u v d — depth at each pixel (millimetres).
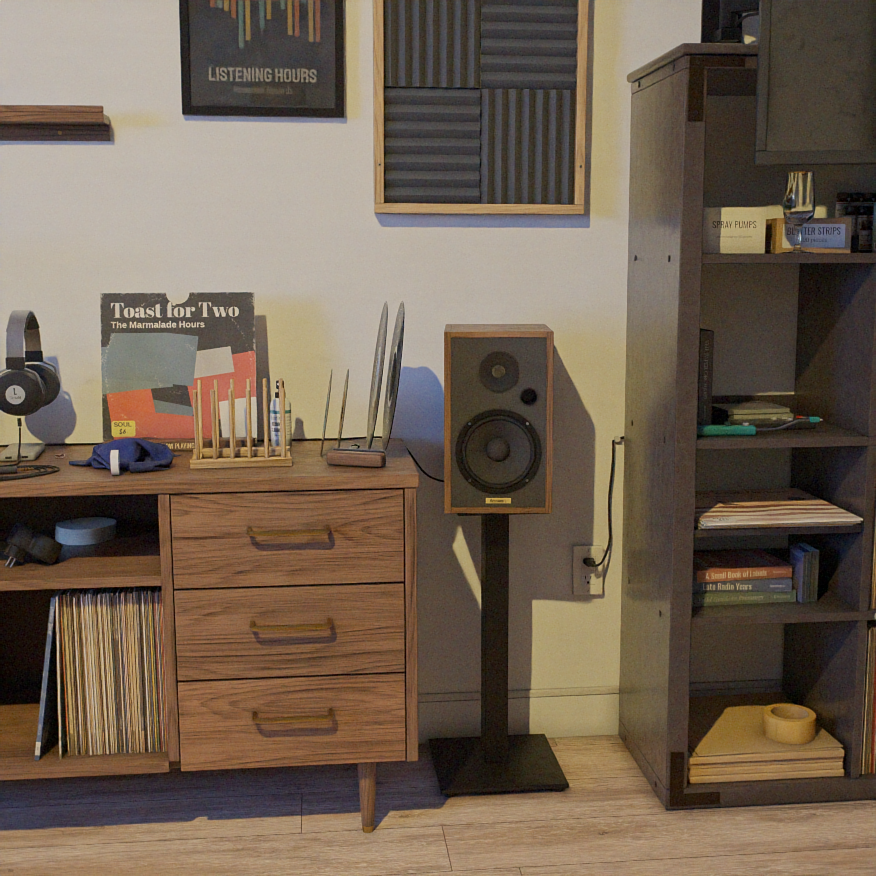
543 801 2481
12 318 2337
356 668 2244
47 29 2467
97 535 2427
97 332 2570
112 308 2477
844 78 2124
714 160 2652
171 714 2222
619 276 2669
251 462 2267
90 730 2259
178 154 2532
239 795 2514
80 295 2555
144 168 2529
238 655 2217
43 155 2504
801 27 2118
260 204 2565
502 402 2387
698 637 2820
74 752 2265
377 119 2515
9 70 2472
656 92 2392
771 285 2709
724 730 2565
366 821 2343
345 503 2195
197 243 2564
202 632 2203
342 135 2561
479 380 2381
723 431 2366
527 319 2663
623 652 2742
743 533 2373
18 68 2473
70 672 2246
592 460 2727
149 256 2557
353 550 2209
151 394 2483
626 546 2696
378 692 2256
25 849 2290
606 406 2712
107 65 2490
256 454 2390
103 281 2555
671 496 2345
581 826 2373
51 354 2567
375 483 2191
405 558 2223
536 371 2376
